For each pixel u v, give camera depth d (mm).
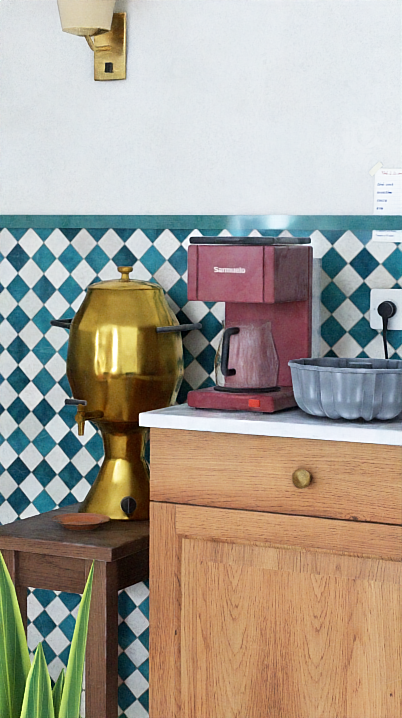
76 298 3450
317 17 3138
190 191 3299
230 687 2797
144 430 3183
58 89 3433
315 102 3153
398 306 3090
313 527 2698
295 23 3161
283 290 2826
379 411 2694
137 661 3444
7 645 1134
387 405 2684
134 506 3126
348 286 3148
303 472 2667
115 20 3344
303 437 2679
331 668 2702
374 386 2664
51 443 3508
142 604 3427
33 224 3481
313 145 3162
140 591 3427
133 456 3185
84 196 3421
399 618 2637
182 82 3289
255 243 2801
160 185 3332
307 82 3158
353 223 3127
